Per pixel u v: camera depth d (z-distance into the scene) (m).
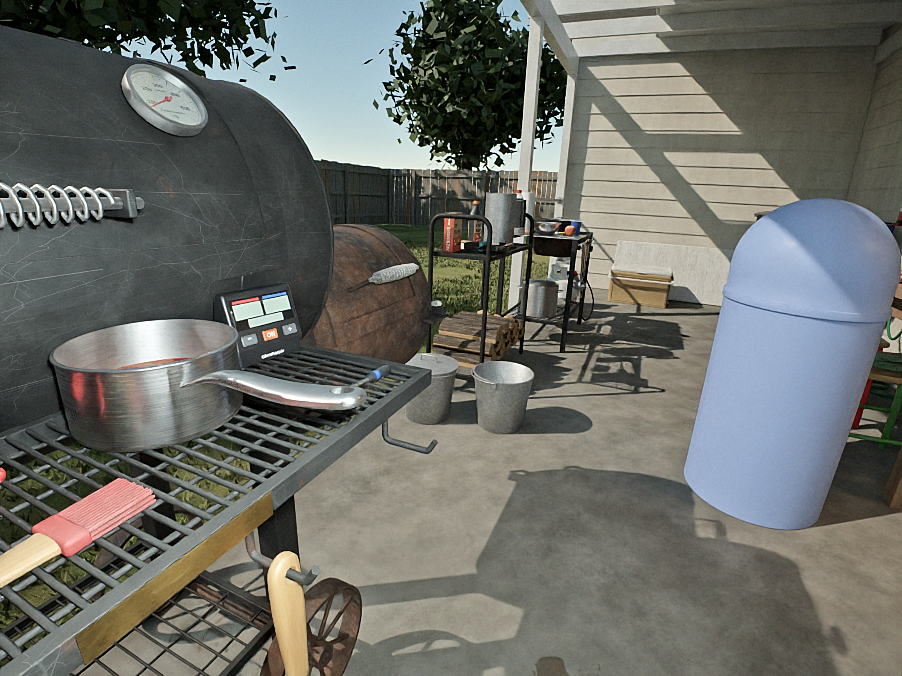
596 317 4.099
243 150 0.576
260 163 0.595
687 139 4.639
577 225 3.144
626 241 5.079
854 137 4.073
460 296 4.750
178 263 0.483
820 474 1.385
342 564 1.258
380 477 1.660
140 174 0.450
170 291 0.486
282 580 0.306
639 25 3.998
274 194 0.606
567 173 5.211
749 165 4.473
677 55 4.475
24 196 0.358
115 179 0.427
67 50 0.459
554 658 1.013
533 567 1.275
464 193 14.061
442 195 14.332
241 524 0.300
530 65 3.411
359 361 0.593
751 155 4.448
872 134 3.830
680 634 1.077
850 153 4.118
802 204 1.327
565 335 3.059
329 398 0.286
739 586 1.222
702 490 1.595
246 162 0.574
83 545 0.258
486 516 1.478
